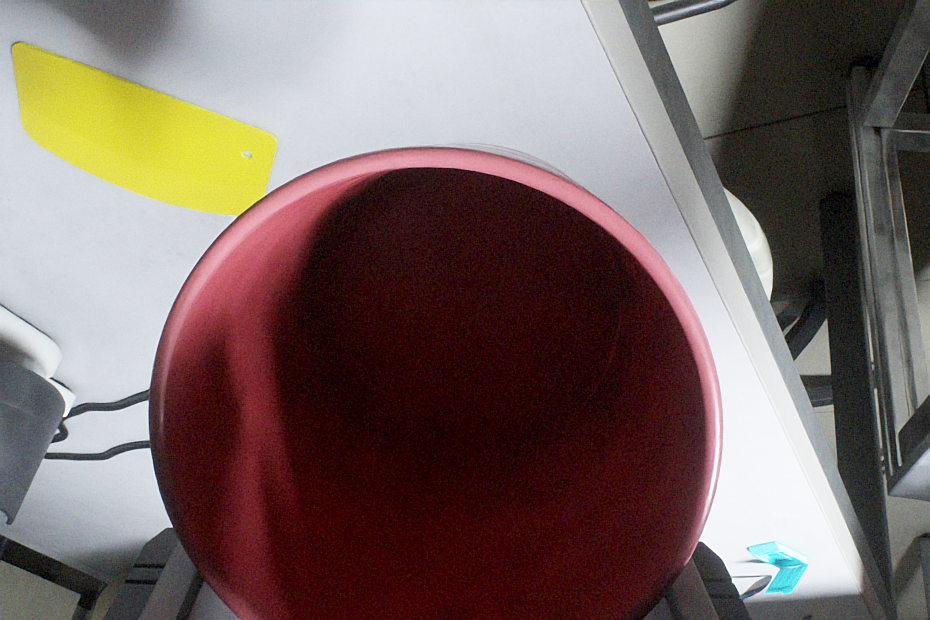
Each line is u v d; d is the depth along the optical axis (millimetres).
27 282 579
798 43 1209
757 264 812
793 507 659
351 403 220
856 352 1244
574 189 114
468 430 219
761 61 1244
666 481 137
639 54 382
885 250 1019
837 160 1370
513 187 207
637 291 172
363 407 221
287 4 352
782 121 1328
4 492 524
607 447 180
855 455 1163
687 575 134
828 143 1345
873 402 1209
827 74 1243
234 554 135
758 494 651
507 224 209
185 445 132
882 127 1129
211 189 459
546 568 154
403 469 205
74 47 393
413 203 209
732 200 777
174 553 135
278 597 136
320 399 203
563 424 218
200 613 128
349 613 143
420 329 215
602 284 210
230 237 118
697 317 116
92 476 889
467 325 214
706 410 118
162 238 508
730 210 529
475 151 114
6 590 3380
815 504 648
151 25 374
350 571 154
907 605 2920
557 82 361
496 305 212
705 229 446
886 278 997
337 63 373
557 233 208
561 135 385
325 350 219
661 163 389
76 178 474
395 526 177
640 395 173
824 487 675
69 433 798
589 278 210
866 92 1166
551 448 208
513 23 341
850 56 1212
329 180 116
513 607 146
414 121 394
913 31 1007
